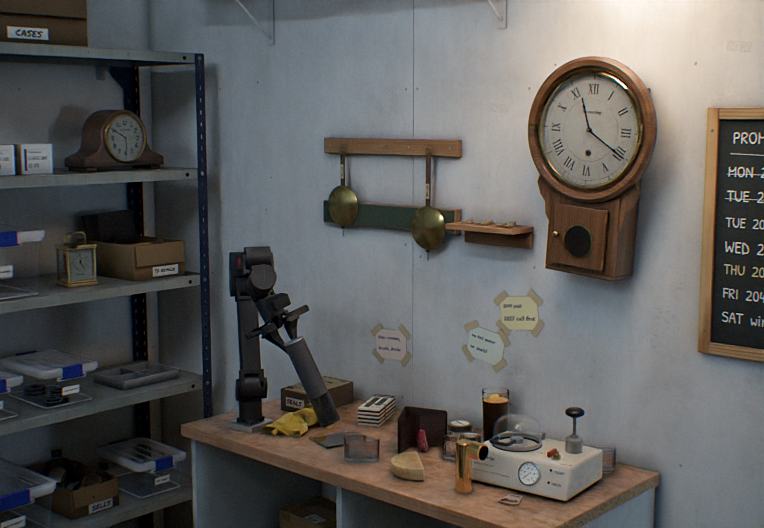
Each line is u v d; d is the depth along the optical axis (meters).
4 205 3.268
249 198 3.341
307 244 3.182
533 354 2.663
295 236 3.215
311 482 3.188
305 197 3.167
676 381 2.402
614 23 2.416
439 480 2.391
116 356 3.626
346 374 3.126
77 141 3.438
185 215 3.574
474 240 2.736
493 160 2.685
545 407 2.654
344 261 3.083
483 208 2.722
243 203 3.364
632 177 2.304
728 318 2.294
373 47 2.922
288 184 3.212
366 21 2.929
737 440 2.317
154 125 3.640
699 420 2.374
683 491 2.419
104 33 3.477
